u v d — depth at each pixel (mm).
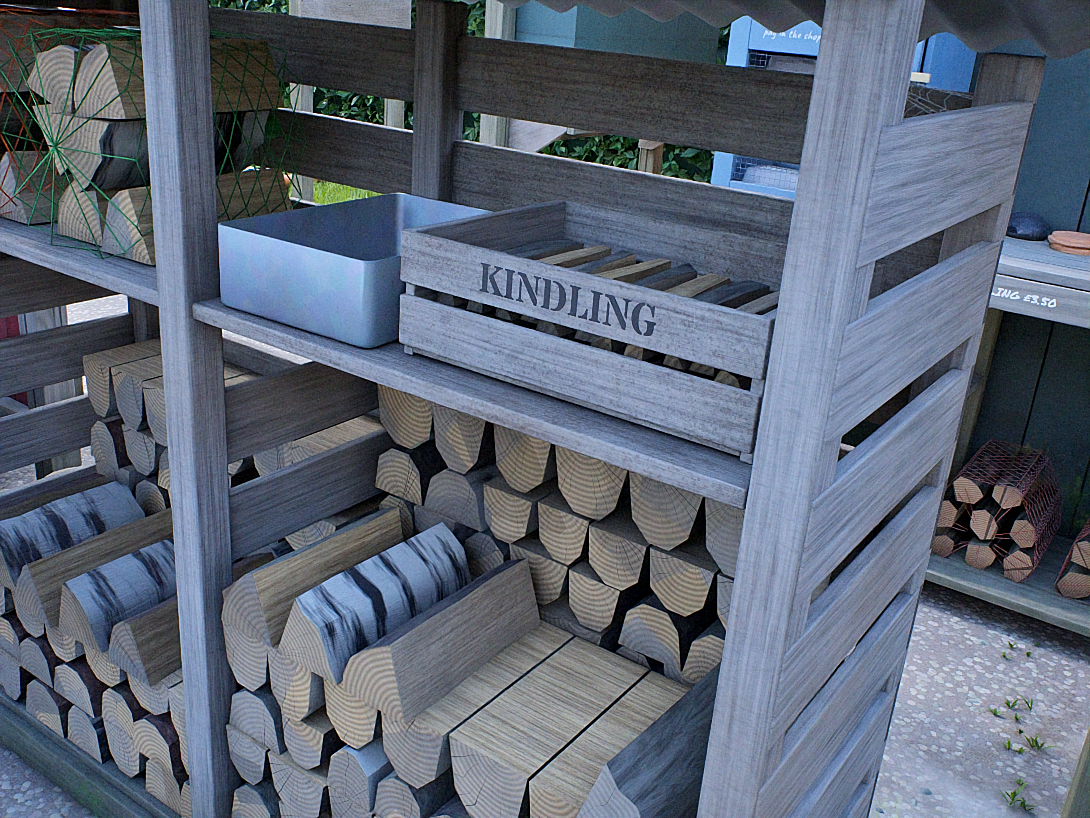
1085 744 1087
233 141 1428
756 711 864
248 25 1619
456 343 1007
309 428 1397
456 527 1424
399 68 1472
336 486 1472
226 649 1335
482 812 1142
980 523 2400
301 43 1565
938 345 975
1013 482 2364
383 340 1072
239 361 1849
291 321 1105
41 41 1417
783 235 1214
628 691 1246
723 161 2474
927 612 2410
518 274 942
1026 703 2096
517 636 1314
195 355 1191
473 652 1247
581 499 1289
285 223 1213
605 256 1158
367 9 4180
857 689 1094
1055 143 2415
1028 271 2111
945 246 1085
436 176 1446
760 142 1200
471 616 1245
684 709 1080
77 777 1632
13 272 1738
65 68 1273
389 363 1034
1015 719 2064
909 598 1201
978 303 1066
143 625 1446
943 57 2235
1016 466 2452
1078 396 2530
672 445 897
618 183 1320
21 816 1650
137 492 1866
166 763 1496
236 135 1427
